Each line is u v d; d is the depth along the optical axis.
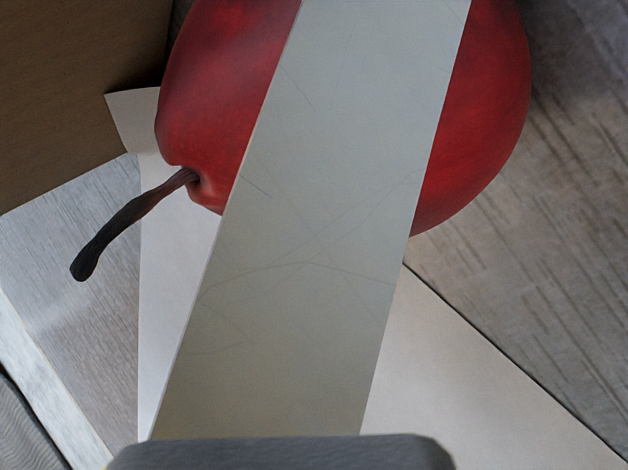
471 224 0.297
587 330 0.287
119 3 0.315
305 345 0.126
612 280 0.274
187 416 0.115
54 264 0.495
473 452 0.343
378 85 0.146
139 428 0.515
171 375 0.116
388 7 0.152
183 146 0.205
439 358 0.332
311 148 0.137
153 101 0.349
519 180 0.278
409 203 0.142
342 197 0.137
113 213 0.430
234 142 0.205
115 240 0.440
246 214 0.128
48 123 0.326
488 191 0.287
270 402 0.121
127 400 0.510
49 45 0.303
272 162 0.133
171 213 0.397
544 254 0.285
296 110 0.138
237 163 0.206
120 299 0.463
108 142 0.358
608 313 0.280
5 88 0.300
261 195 0.130
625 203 0.260
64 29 0.304
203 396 0.117
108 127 0.352
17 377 2.571
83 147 0.349
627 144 0.252
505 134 0.234
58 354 0.545
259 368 0.122
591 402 0.299
